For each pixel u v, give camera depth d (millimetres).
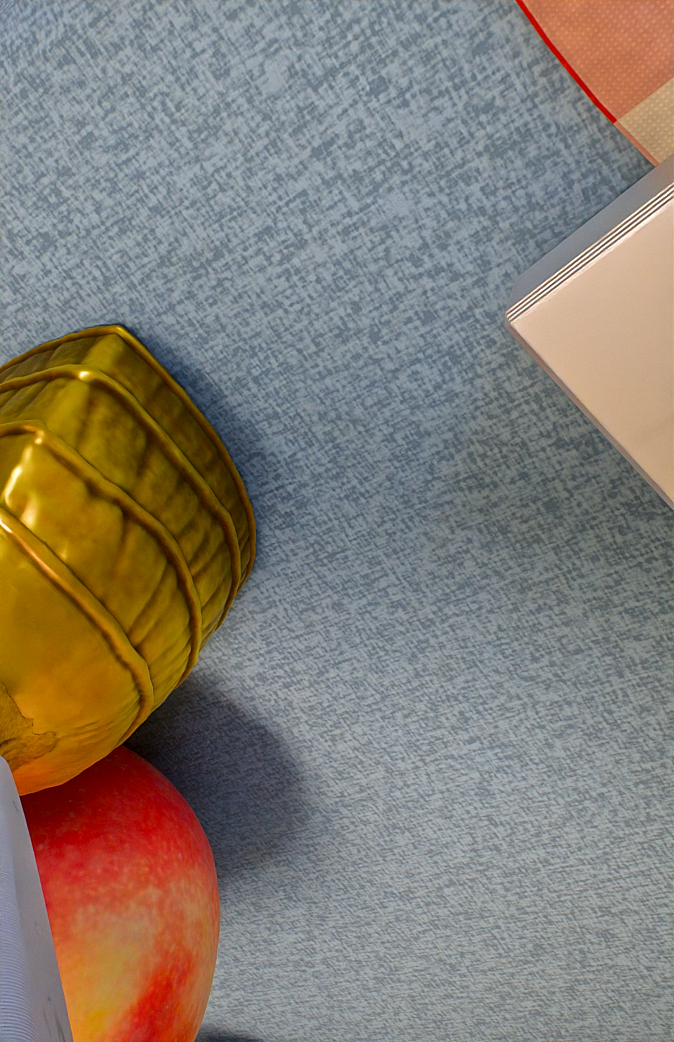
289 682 214
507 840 224
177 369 177
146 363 175
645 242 130
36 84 155
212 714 226
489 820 222
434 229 152
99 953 184
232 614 207
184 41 146
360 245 156
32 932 118
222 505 182
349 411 173
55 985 118
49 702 153
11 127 160
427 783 221
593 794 210
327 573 195
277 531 192
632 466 166
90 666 154
